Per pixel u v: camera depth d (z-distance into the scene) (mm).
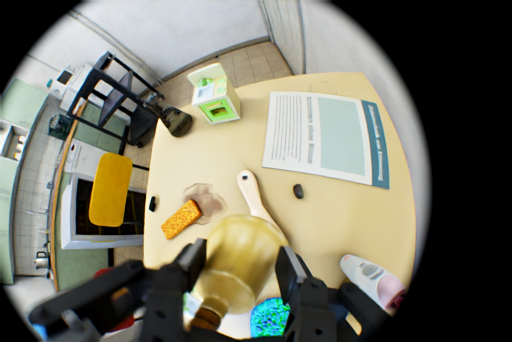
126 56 1355
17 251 782
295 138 256
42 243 1150
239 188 301
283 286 67
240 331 228
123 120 2012
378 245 140
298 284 54
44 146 1248
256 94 320
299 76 267
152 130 1788
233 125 336
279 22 642
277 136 275
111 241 868
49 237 1136
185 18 967
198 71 253
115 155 657
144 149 1781
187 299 202
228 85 266
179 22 1015
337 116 212
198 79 276
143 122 1604
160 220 392
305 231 223
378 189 158
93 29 803
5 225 607
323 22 218
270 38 1138
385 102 157
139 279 57
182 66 1716
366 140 175
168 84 1912
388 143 147
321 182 222
